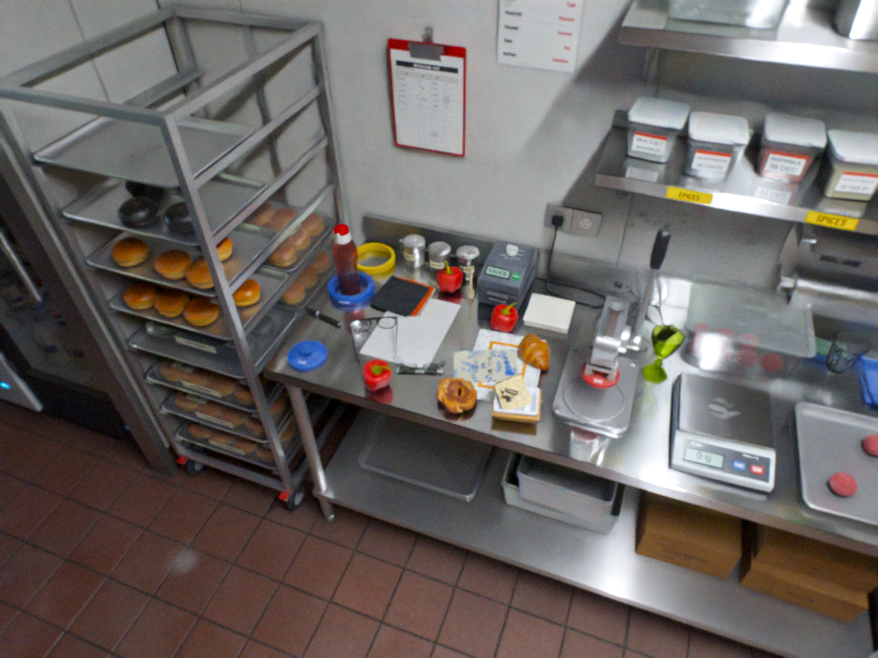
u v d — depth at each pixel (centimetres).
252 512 238.0
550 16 150.5
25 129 157.4
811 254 166.9
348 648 201.3
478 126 177.3
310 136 200.5
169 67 197.8
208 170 145.7
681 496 144.6
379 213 211.8
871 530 135.5
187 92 206.2
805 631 184.0
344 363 173.5
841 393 165.0
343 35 173.4
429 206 202.4
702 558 191.9
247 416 211.2
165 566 221.8
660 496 200.2
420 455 228.5
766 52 115.5
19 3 148.4
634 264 189.5
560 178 179.1
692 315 188.3
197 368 204.9
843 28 115.2
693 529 191.6
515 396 155.1
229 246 175.9
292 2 172.1
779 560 184.1
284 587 216.3
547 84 162.4
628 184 142.7
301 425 192.4
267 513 237.6
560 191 181.9
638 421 158.2
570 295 195.3
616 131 159.5
